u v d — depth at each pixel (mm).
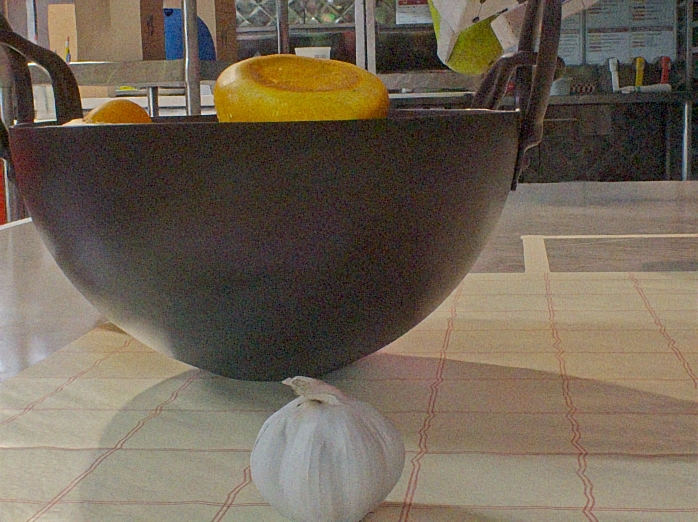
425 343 696
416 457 481
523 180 6373
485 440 501
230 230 508
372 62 4361
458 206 544
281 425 399
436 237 543
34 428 538
